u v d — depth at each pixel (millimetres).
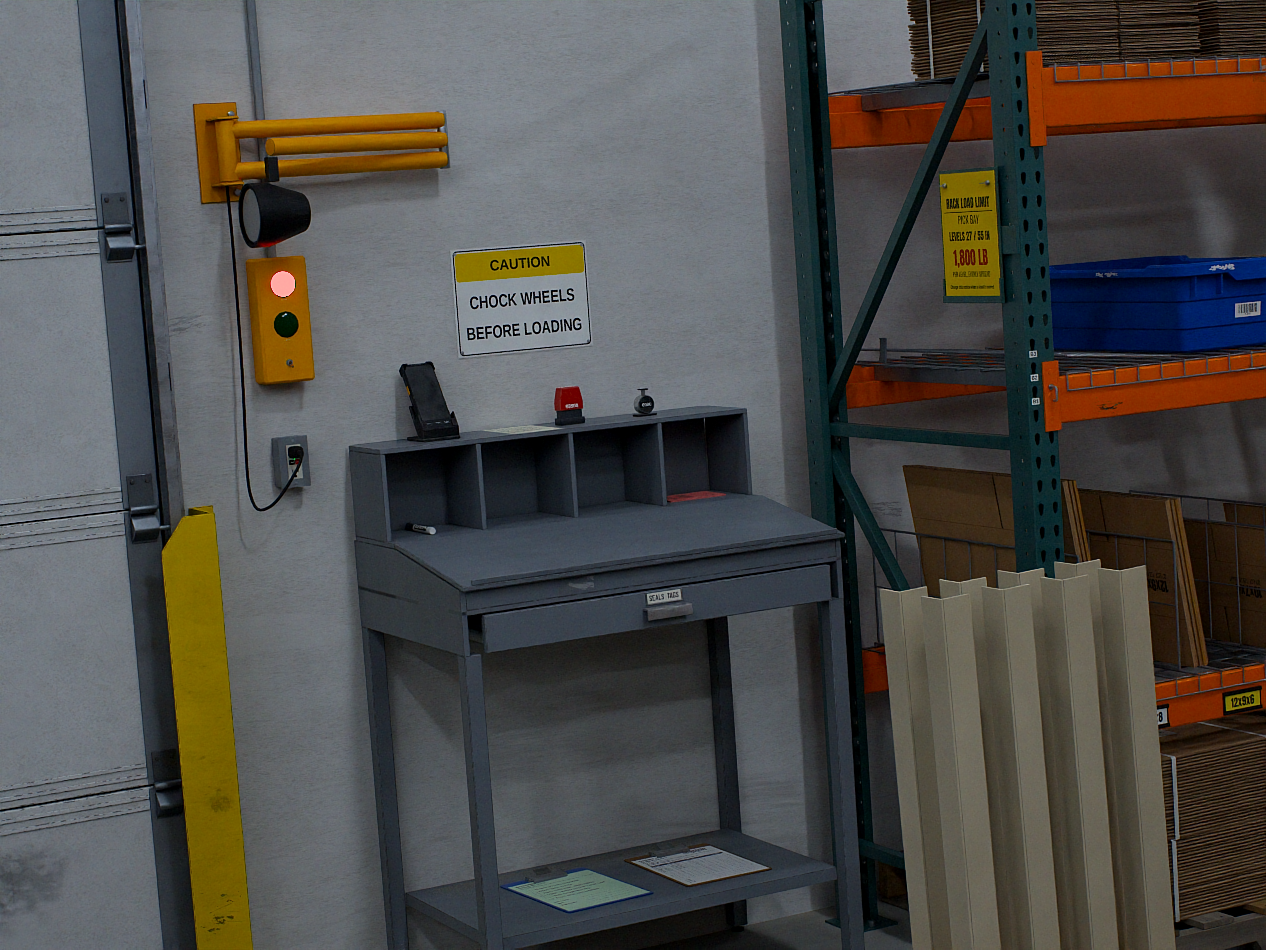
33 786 5503
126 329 5535
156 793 5619
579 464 6122
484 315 5998
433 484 5946
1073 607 3686
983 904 3642
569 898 5780
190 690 5542
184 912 5675
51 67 5429
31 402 5452
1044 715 3804
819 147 6226
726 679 6317
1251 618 5999
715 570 5658
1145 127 6645
